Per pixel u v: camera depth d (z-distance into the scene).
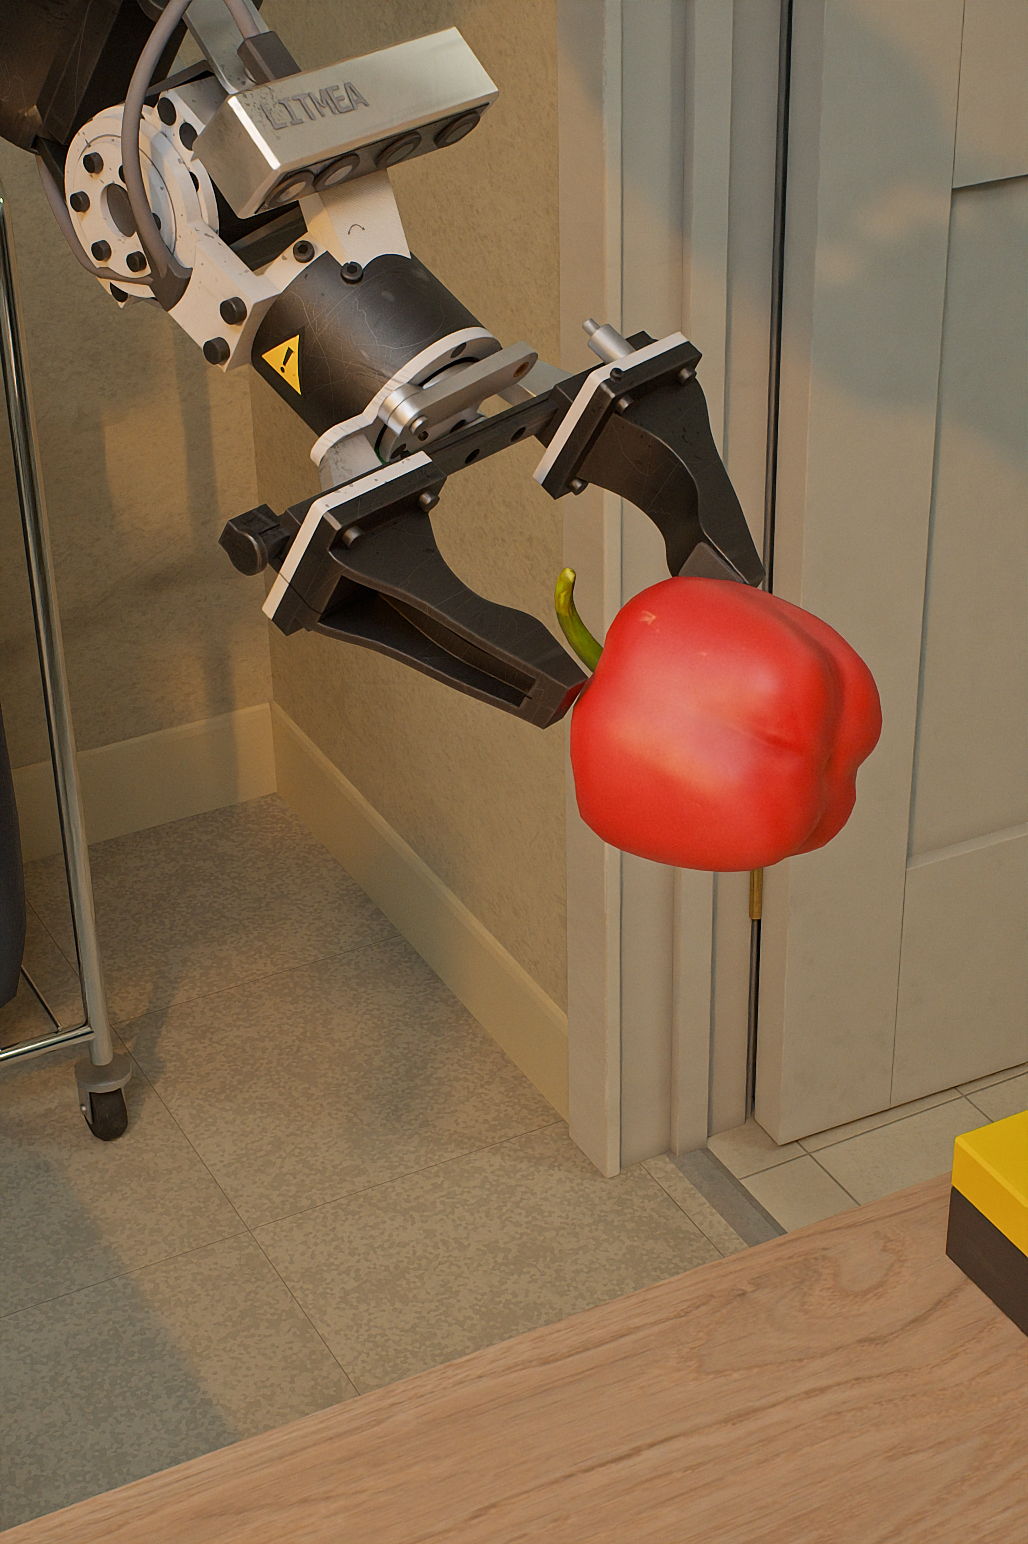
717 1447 0.862
